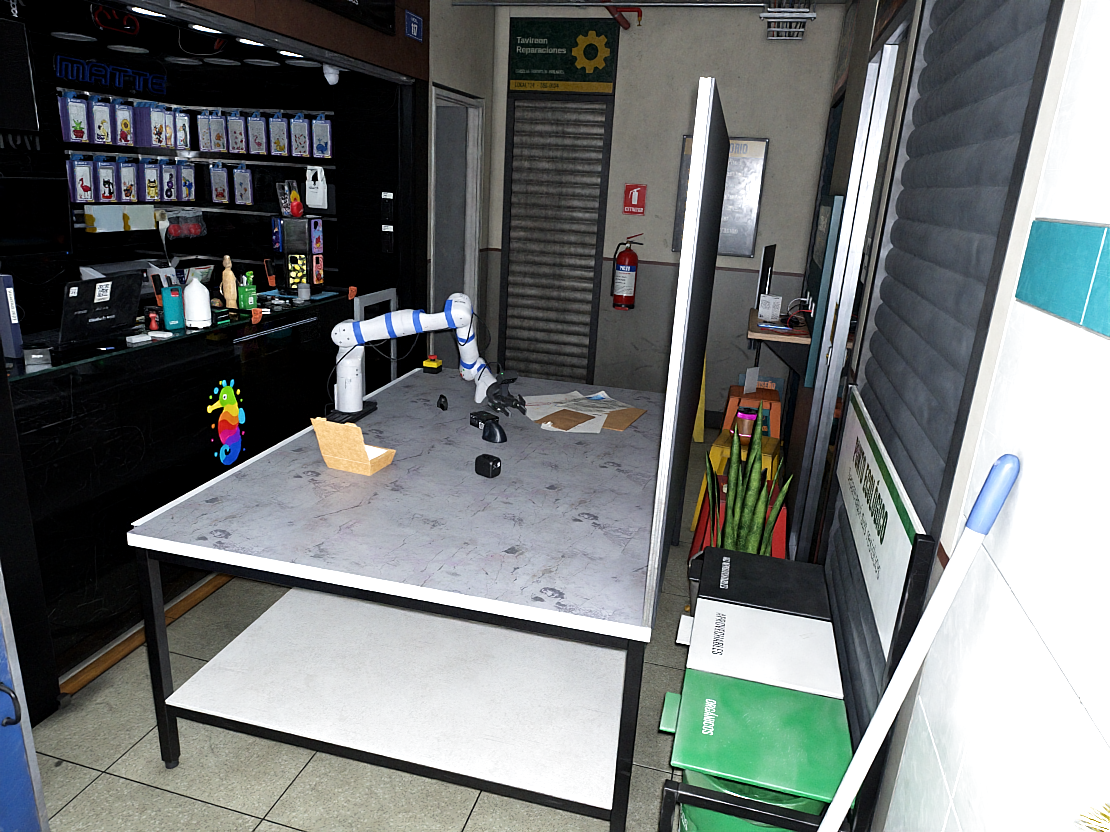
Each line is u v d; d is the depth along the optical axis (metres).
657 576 1.536
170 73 4.241
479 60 4.762
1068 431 0.747
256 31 2.735
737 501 2.499
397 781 2.067
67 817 1.890
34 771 1.699
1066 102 0.865
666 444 1.457
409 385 3.261
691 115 4.778
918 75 1.887
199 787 2.007
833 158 4.033
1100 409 0.688
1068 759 0.661
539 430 2.776
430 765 1.834
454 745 1.893
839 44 4.438
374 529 1.936
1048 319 0.835
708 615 1.909
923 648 0.941
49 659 2.201
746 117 4.698
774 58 4.567
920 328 1.519
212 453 2.964
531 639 2.349
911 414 1.545
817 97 4.564
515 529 1.983
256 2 2.688
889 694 0.974
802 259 4.842
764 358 5.078
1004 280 0.996
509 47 4.957
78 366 2.308
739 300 5.016
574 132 5.014
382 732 1.922
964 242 1.283
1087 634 0.657
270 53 3.889
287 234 3.527
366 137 4.138
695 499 4.065
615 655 2.294
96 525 2.455
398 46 3.726
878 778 1.268
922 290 1.551
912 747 1.126
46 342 2.419
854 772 1.015
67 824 1.870
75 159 3.674
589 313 5.332
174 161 4.356
